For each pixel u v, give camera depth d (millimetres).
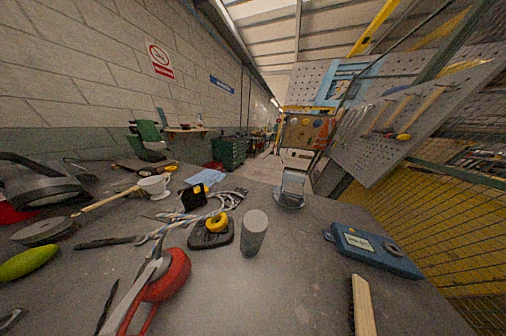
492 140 318
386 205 576
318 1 4747
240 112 2526
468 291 298
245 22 5986
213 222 331
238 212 414
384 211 537
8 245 266
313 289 231
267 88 3418
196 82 1317
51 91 580
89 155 753
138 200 436
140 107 921
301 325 188
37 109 562
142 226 336
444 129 415
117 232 313
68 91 622
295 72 7360
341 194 982
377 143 658
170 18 931
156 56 917
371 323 179
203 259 267
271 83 11685
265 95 3801
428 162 424
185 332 174
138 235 310
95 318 181
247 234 208
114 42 713
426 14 4795
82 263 245
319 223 392
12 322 168
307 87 7536
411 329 192
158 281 177
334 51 7396
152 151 693
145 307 194
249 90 2615
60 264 240
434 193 390
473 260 305
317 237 341
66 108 631
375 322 196
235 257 276
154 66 924
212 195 485
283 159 3174
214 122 1816
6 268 203
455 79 399
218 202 457
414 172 501
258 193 535
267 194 533
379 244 302
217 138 1919
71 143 678
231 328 181
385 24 5410
